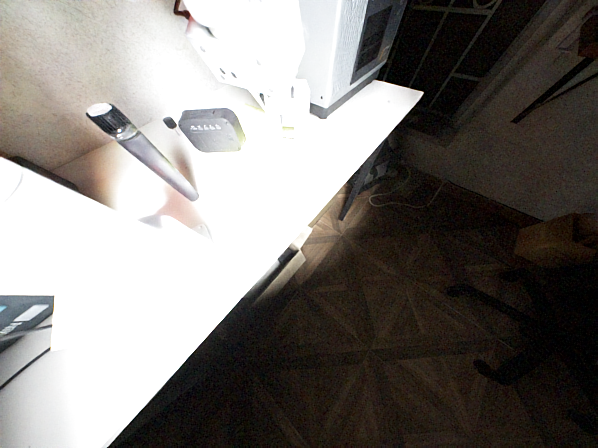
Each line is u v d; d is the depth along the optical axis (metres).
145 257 0.144
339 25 0.250
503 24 0.700
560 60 0.580
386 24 0.343
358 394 0.671
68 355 0.190
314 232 1.046
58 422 0.163
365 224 1.056
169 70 0.438
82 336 0.133
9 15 0.263
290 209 0.276
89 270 0.111
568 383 0.656
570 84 0.598
